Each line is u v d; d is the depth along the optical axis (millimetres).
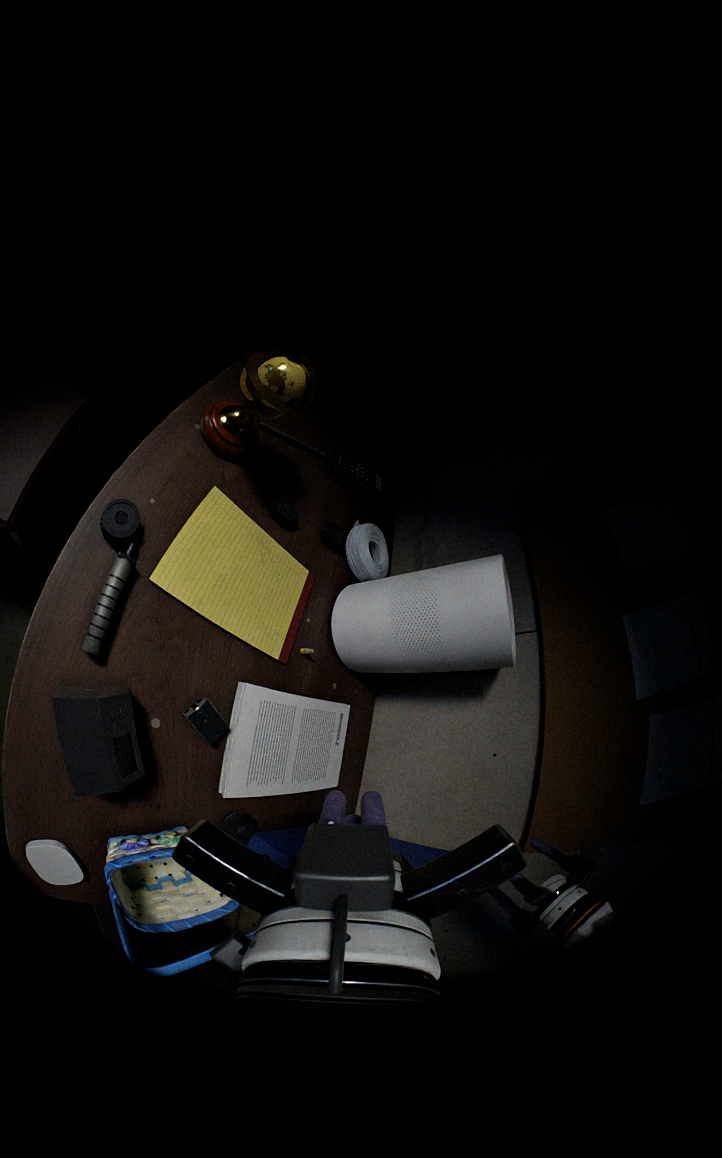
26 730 138
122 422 823
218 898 177
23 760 117
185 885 183
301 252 818
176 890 164
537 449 819
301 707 497
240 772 359
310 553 634
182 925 100
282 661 504
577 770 339
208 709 350
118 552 302
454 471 1055
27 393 228
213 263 816
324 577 659
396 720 723
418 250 723
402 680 779
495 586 429
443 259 742
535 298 753
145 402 909
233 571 454
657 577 367
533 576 641
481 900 271
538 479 771
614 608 441
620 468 522
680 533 327
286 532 583
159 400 972
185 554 385
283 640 517
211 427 419
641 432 489
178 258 692
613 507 517
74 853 103
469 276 803
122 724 221
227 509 460
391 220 539
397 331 1330
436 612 487
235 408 427
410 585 554
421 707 699
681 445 339
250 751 386
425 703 698
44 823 94
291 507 569
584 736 369
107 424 763
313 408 748
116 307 615
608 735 328
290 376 342
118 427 809
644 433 478
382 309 1192
